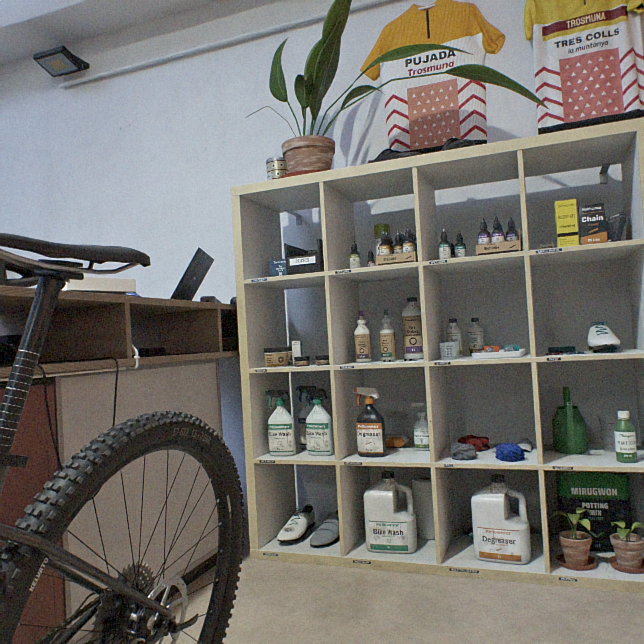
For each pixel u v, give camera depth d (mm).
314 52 2406
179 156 2985
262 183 2272
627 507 2038
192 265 2162
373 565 2110
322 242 2217
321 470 2705
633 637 1557
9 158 3401
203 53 2936
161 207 3023
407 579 2012
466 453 2042
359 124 2643
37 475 1448
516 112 2403
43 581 1445
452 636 1616
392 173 2131
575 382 2321
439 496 2079
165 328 2317
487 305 2442
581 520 1927
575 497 2087
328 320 2178
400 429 2573
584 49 2276
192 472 2130
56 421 1552
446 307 2503
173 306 1990
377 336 2611
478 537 2043
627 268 2257
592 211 1866
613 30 2249
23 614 1385
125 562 1768
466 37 2424
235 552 1344
